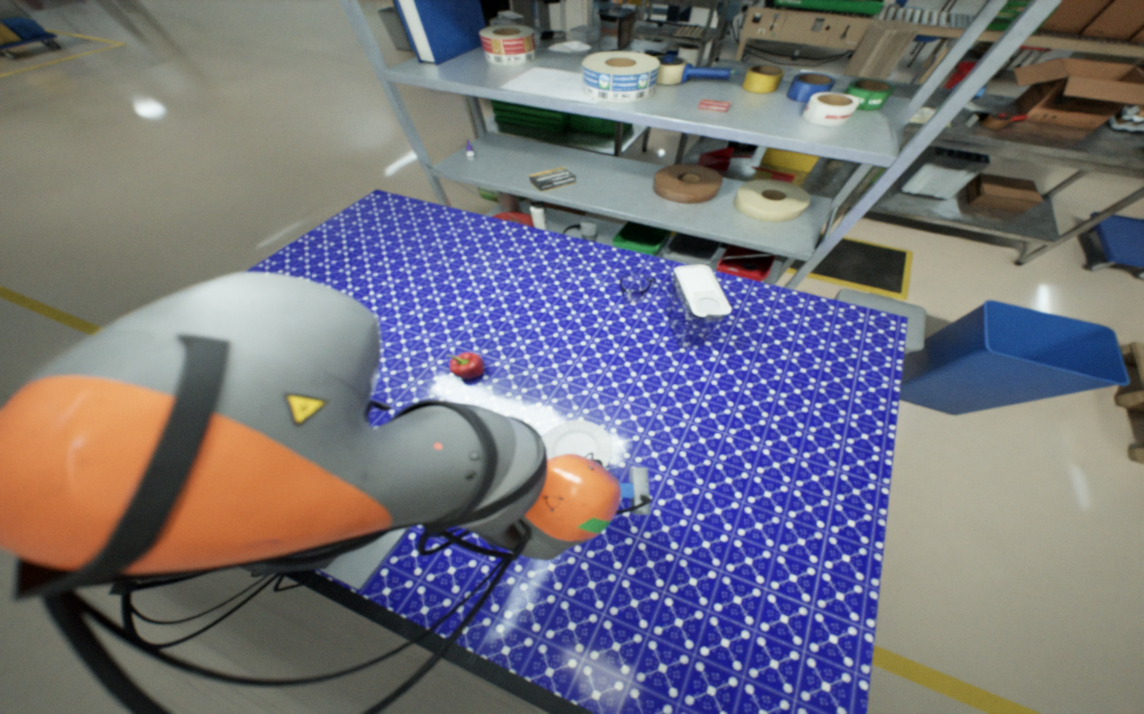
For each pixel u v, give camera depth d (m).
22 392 0.161
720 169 2.658
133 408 0.155
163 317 0.186
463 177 1.446
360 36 1.064
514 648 0.657
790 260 1.663
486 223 1.355
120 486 0.147
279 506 0.184
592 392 0.953
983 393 1.553
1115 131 1.910
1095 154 1.778
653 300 1.138
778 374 0.986
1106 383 1.260
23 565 0.169
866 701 0.619
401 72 1.135
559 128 2.898
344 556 0.727
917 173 2.378
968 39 0.881
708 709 0.613
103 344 0.173
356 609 0.692
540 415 0.916
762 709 0.613
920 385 1.663
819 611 0.689
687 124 0.958
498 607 0.692
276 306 0.214
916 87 2.224
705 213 1.314
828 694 0.624
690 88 1.071
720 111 0.983
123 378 0.160
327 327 0.226
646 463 0.848
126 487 0.148
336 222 1.356
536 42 2.526
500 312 1.108
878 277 2.337
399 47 4.633
